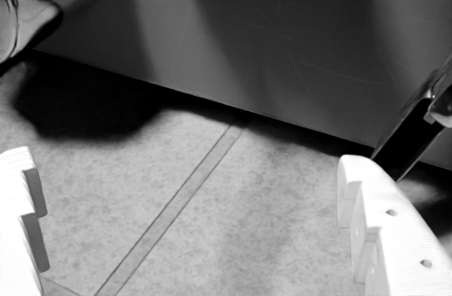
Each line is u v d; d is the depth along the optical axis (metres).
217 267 0.297
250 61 0.305
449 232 0.295
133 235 0.316
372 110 0.287
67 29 0.358
